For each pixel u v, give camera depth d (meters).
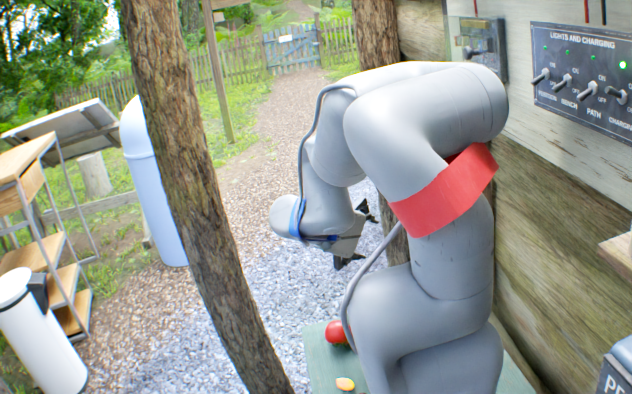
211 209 1.042
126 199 2.771
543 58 0.522
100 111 2.410
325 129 0.505
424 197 0.363
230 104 6.998
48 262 1.540
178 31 0.919
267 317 1.961
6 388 0.937
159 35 0.858
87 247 2.675
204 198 1.017
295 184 3.441
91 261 2.478
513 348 1.066
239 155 4.313
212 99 7.772
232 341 1.171
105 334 1.772
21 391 1.256
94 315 1.913
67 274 1.863
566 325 0.758
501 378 0.808
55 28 16.168
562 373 0.813
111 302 2.039
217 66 4.402
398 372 0.461
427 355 0.481
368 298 0.420
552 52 0.500
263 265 2.400
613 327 0.624
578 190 0.658
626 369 0.160
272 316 1.964
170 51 0.887
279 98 6.810
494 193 0.990
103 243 2.729
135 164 2.140
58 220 1.874
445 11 0.916
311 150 0.614
